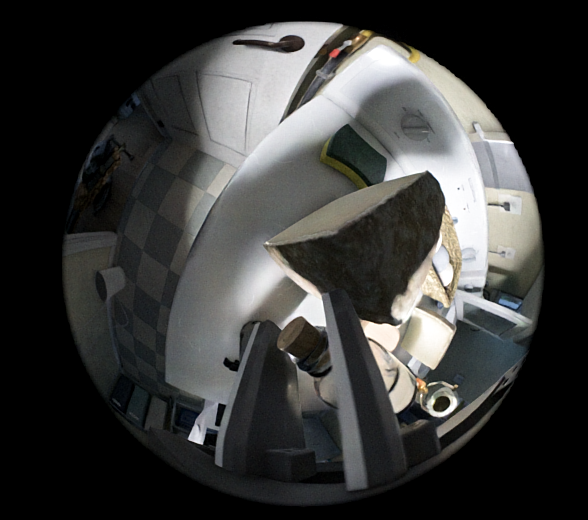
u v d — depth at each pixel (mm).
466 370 577
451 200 196
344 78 94
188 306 136
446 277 222
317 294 103
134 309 688
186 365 139
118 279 525
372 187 112
